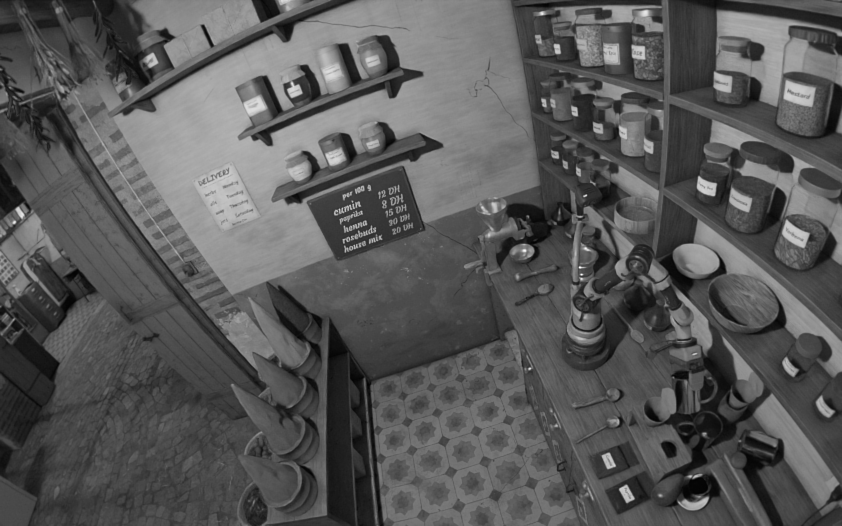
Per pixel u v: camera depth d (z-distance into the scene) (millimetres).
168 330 1898
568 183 1446
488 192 1768
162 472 2291
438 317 2228
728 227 663
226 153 1412
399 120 1481
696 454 848
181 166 1395
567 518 1494
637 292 1251
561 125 1312
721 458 775
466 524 1615
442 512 1695
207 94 1245
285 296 1794
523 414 1994
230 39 1002
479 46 1335
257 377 2324
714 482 754
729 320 688
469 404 2150
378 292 2030
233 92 1268
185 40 972
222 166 1441
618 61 854
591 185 1168
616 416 1004
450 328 2306
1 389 2917
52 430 3044
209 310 1902
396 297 2074
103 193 1383
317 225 1714
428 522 1672
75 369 3942
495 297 2177
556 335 1337
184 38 967
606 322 1307
